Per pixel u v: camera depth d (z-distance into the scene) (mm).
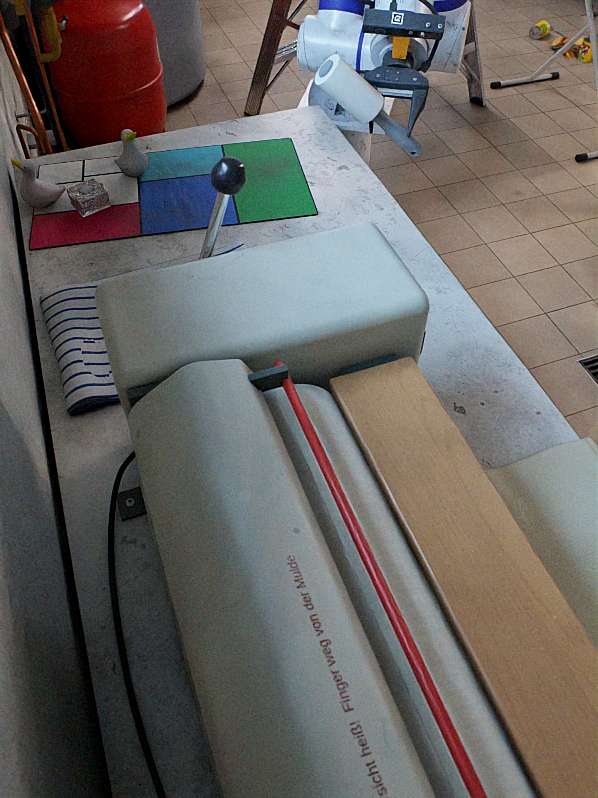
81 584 775
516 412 941
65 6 2325
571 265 2383
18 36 3231
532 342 2134
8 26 1974
